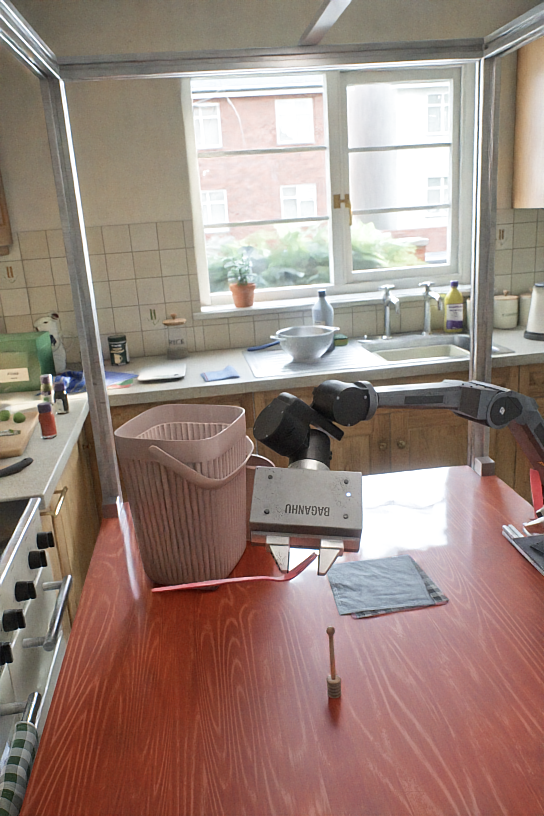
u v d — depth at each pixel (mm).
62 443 1811
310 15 2595
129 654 1053
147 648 1065
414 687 939
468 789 772
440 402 972
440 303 2705
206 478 1106
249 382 2334
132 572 1296
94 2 2481
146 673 1006
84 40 2511
